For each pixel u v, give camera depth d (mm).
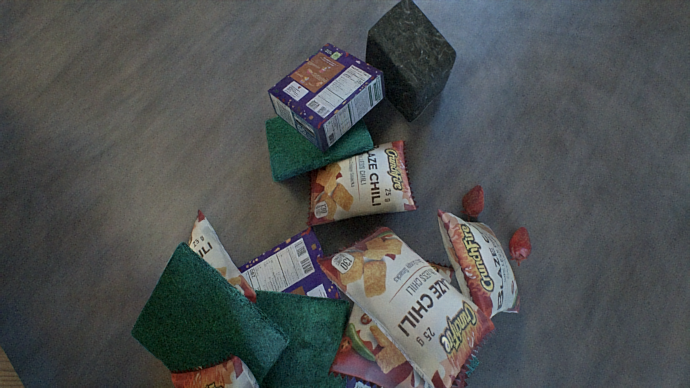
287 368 427
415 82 532
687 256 511
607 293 501
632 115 586
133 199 584
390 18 555
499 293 413
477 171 569
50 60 686
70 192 594
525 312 498
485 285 399
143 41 689
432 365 298
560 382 469
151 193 586
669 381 463
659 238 521
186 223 566
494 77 623
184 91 647
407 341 312
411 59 540
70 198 590
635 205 538
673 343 476
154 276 541
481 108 604
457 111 605
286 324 436
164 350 432
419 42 547
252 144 605
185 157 604
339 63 580
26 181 605
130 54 680
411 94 545
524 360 479
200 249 465
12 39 708
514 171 565
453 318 332
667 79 604
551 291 505
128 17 710
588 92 604
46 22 717
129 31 699
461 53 642
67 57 686
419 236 540
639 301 495
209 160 599
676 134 571
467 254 409
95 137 625
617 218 533
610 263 513
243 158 597
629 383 464
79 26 709
